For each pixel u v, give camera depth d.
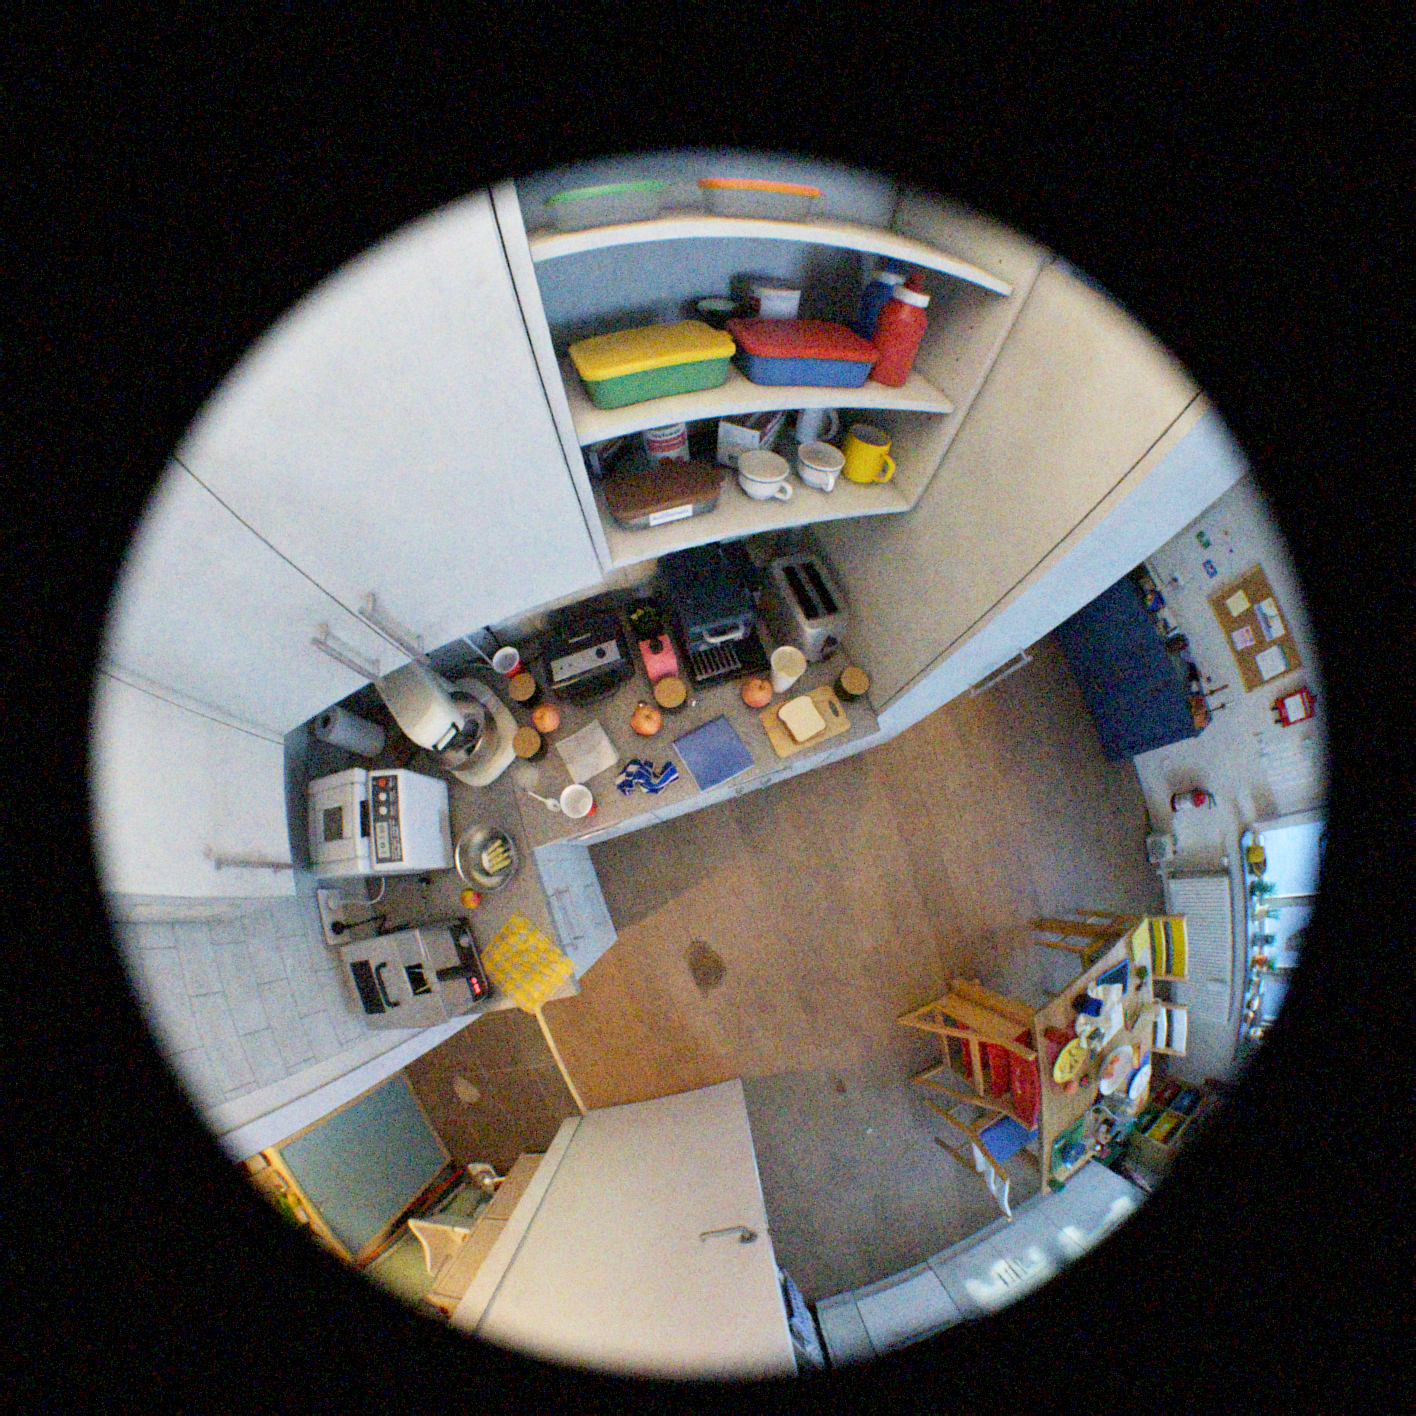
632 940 1.841
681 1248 0.652
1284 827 0.805
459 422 0.262
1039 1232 0.938
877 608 0.926
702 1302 0.428
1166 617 1.390
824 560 1.078
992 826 1.969
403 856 0.810
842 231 0.160
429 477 0.303
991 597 0.566
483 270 0.127
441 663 1.086
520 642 1.166
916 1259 1.268
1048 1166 0.871
